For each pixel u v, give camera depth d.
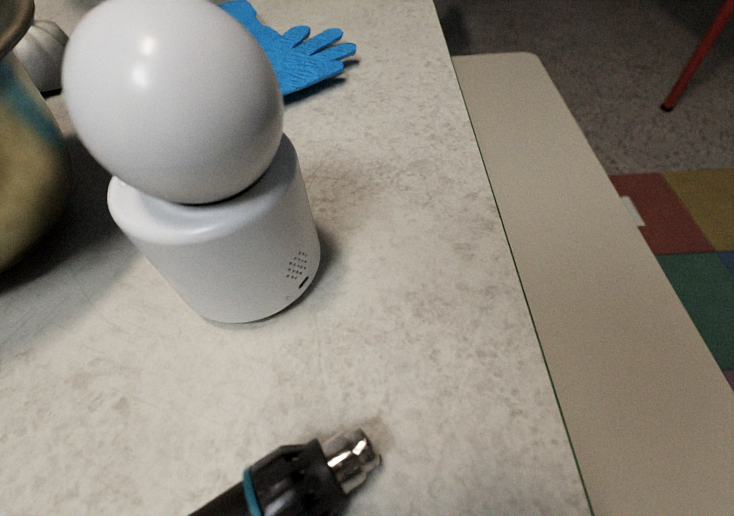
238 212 0.164
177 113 0.121
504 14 1.945
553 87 0.841
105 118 0.121
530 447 0.182
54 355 0.224
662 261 1.014
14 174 0.211
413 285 0.239
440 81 0.376
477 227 0.264
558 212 0.627
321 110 0.358
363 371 0.209
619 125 1.372
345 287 0.241
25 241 0.235
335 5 0.497
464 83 0.869
